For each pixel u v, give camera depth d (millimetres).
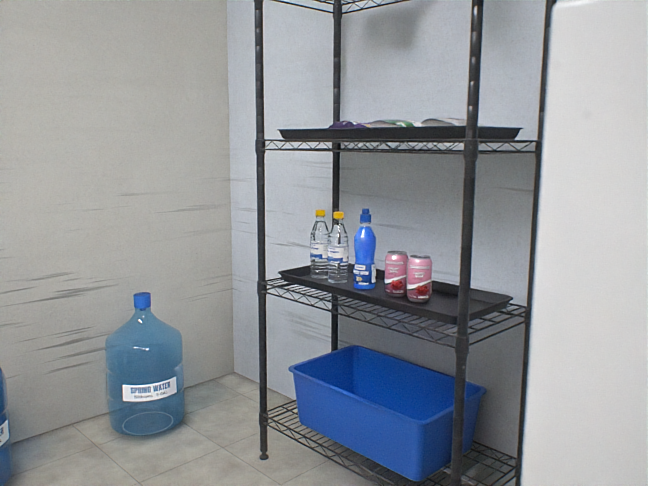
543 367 778
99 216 2150
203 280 2495
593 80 693
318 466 1897
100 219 2154
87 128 2081
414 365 1846
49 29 1955
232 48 2420
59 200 2044
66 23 1990
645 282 676
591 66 693
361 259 1722
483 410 1744
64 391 2138
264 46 2274
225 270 2568
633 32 657
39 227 2009
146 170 2255
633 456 707
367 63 1916
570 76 711
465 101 1674
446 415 1547
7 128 1904
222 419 2216
